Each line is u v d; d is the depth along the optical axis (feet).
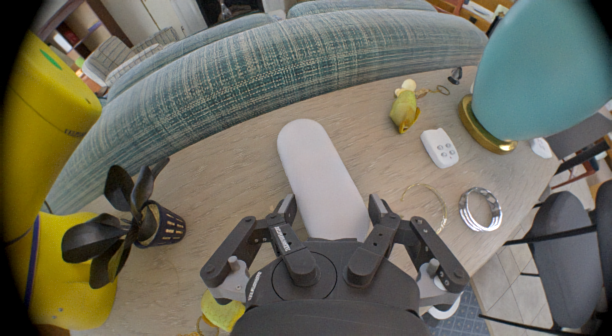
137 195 0.373
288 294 0.201
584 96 0.189
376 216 0.418
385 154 0.679
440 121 0.750
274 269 0.244
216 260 0.251
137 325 0.391
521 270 2.201
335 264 0.252
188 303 0.456
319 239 0.318
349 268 0.212
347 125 0.750
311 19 0.754
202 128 0.773
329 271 0.239
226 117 0.789
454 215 0.553
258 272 0.237
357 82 0.926
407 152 0.679
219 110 0.741
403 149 0.686
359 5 0.956
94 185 0.635
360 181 0.635
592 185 2.626
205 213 0.604
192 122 0.721
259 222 0.395
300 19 0.758
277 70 0.722
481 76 0.530
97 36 3.536
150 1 3.968
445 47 0.883
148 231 0.359
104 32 3.639
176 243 0.552
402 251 0.519
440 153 0.619
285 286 0.214
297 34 0.707
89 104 0.281
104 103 0.796
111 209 0.618
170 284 0.482
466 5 2.673
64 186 0.518
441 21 0.860
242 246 0.308
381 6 0.976
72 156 0.516
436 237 0.279
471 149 0.674
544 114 0.329
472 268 0.462
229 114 0.783
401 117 0.643
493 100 0.502
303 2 0.978
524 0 0.237
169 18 5.014
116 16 3.536
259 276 0.230
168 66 0.674
